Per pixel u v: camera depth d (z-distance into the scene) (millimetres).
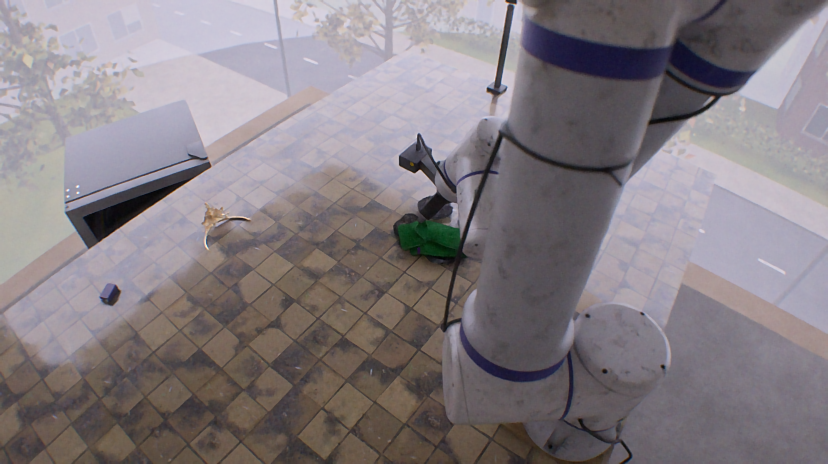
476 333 604
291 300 1053
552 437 807
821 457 1580
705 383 1839
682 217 1273
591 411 666
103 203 1323
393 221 1233
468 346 620
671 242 1204
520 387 606
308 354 961
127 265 1106
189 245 1158
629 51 324
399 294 1073
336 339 988
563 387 646
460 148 877
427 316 1034
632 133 378
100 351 939
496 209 495
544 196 425
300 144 1456
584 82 347
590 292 1087
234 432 840
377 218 1239
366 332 1002
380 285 1089
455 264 615
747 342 1974
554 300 509
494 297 547
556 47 345
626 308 703
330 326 1010
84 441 801
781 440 1644
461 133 1515
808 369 1864
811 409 1729
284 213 1244
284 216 1236
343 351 969
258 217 1232
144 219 1217
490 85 1716
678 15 317
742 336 1997
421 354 969
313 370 937
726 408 1756
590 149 381
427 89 1704
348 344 981
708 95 416
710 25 345
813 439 1635
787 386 1811
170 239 1170
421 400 899
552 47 348
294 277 1098
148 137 1523
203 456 805
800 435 1652
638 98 353
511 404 637
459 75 1786
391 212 1255
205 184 1319
